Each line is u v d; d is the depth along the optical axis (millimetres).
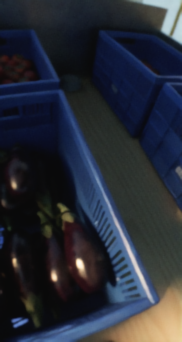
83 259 337
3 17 743
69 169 539
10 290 355
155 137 758
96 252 349
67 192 634
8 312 332
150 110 787
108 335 428
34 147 611
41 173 509
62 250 400
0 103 449
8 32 741
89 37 970
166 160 721
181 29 3212
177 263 569
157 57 1036
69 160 518
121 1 863
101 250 359
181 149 624
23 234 410
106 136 860
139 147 852
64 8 809
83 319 283
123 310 227
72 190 556
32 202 524
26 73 705
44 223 453
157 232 624
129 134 893
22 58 796
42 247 423
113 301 402
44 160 547
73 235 374
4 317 321
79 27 908
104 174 733
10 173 410
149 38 1017
